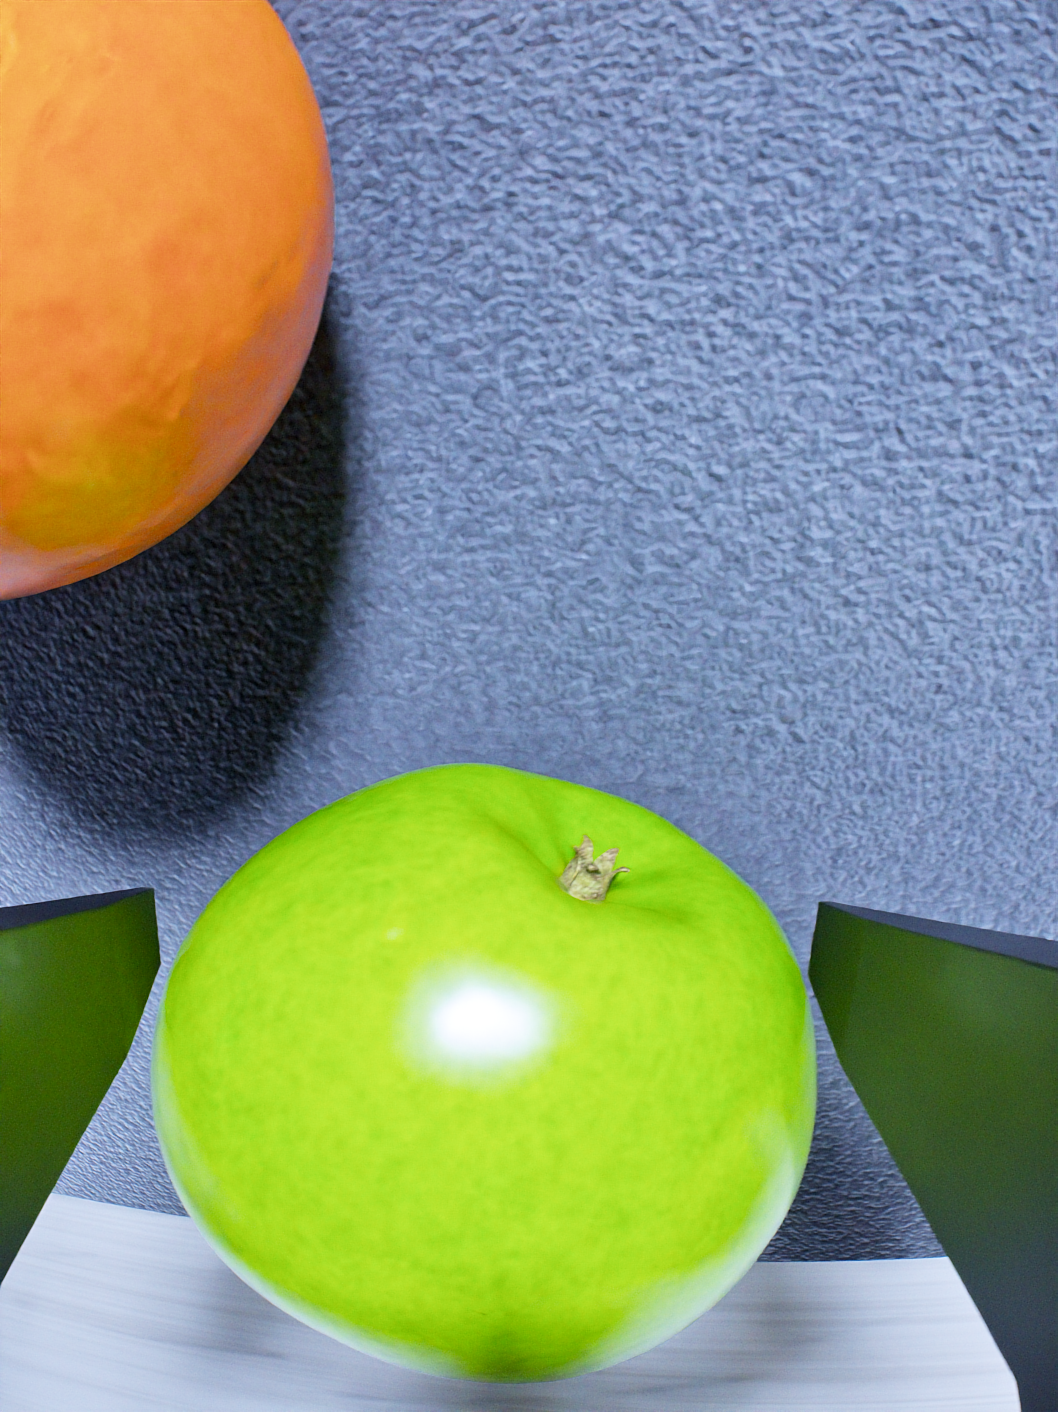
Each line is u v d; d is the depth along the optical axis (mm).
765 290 116
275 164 83
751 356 120
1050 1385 70
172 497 91
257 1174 95
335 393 133
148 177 72
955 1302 217
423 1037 95
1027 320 111
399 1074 94
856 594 129
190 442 88
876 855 144
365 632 146
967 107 103
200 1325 251
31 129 65
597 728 145
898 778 138
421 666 147
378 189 120
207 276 79
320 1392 228
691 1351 223
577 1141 93
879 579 128
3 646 162
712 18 105
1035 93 100
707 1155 98
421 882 103
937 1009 93
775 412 122
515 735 148
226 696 156
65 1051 92
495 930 100
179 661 156
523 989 97
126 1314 256
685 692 140
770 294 116
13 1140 82
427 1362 99
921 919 106
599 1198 93
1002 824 138
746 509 128
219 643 153
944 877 143
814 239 113
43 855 181
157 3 71
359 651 148
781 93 107
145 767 166
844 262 113
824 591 130
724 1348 221
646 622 137
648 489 129
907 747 136
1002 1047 83
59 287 70
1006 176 105
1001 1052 83
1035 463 117
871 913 111
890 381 117
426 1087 93
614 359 123
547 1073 94
